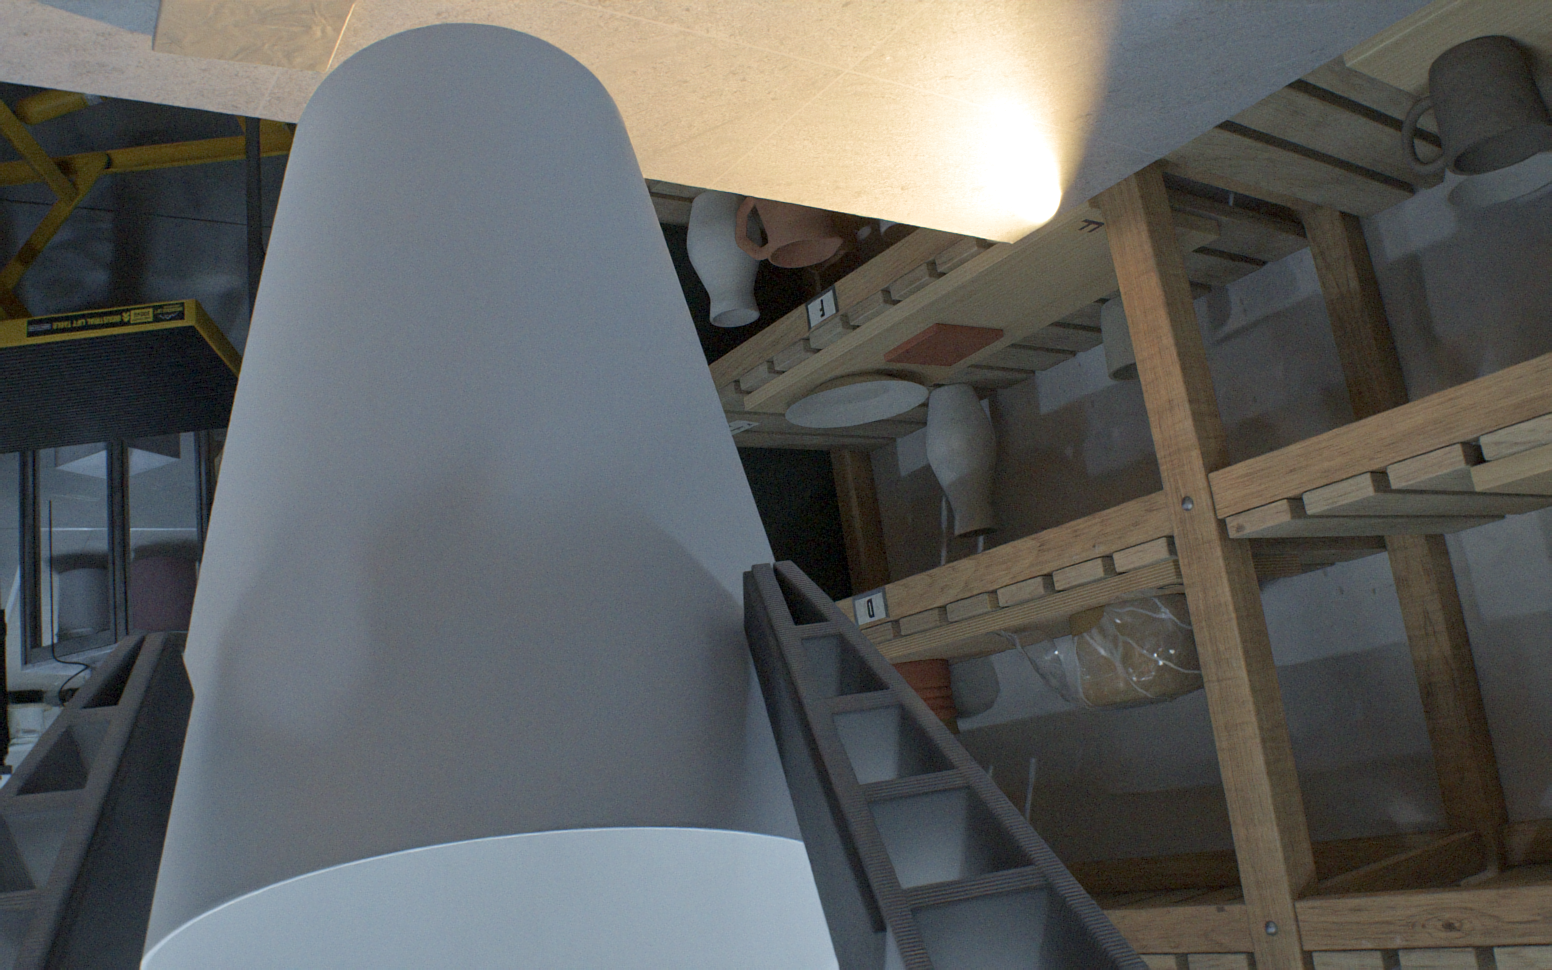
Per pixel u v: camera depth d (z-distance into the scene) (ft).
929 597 4.400
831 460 6.843
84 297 9.662
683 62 2.665
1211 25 2.792
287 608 0.440
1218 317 4.982
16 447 6.673
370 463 0.473
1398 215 4.355
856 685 0.418
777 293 6.951
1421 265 4.285
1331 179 4.053
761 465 6.570
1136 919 3.638
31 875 0.354
